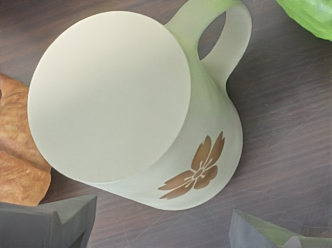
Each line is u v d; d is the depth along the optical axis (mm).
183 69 346
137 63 355
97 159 349
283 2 371
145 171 342
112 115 353
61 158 357
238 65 467
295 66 453
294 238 170
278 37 463
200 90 359
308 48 453
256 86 459
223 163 421
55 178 493
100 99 357
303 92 447
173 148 343
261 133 450
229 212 444
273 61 460
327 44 450
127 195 389
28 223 161
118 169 344
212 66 439
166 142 339
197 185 410
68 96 364
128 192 375
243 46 439
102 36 367
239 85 463
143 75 352
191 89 343
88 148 353
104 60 362
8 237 159
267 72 459
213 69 437
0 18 547
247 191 443
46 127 364
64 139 359
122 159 345
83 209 209
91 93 360
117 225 468
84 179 349
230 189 448
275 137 446
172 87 345
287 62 456
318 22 349
